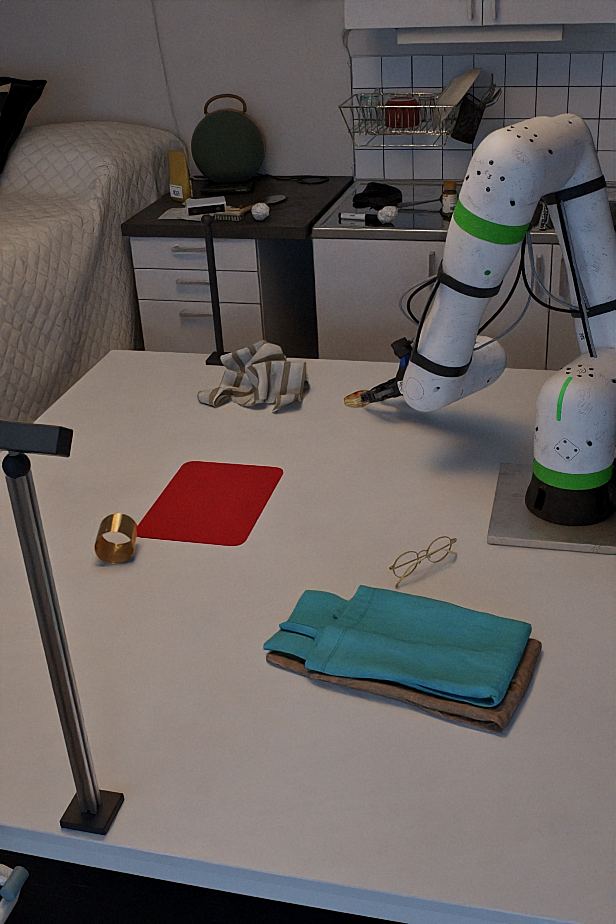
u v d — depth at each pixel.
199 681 1.461
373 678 1.409
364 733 1.351
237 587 1.662
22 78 3.666
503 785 1.256
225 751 1.335
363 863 1.164
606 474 1.722
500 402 2.219
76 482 2.005
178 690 1.447
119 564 1.740
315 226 3.031
